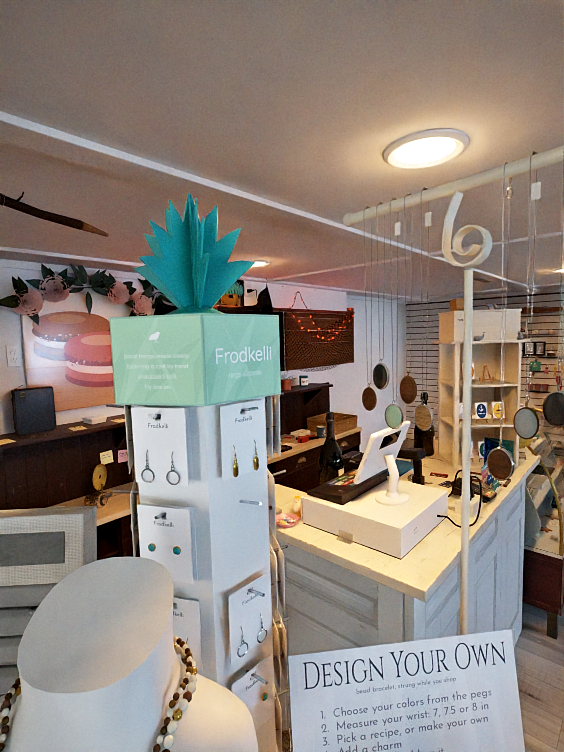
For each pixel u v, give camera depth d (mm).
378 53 623
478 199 1327
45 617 244
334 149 941
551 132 889
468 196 1294
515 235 1846
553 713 1911
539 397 4496
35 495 2205
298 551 1550
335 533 1477
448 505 1658
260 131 849
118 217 1411
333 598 1461
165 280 369
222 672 369
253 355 360
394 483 1512
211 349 328
